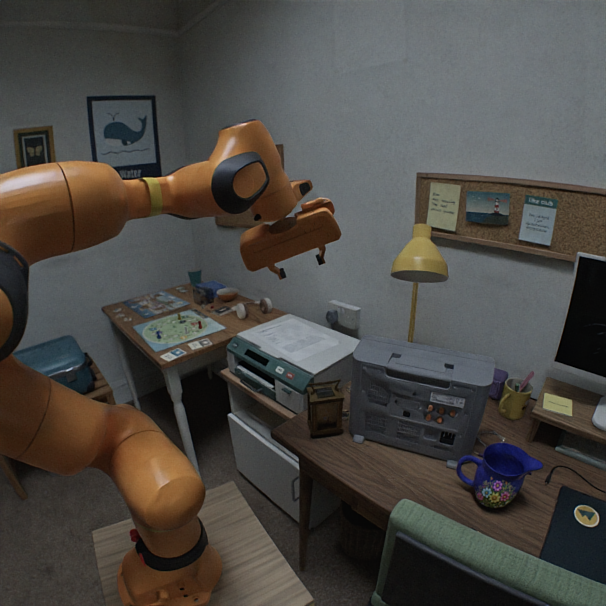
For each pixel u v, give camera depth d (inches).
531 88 28.25
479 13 28.61
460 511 23.96
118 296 79.32
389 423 30.85
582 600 10.63
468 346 42.84
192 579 20.78
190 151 78.88
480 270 39.05
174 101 75.18
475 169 35.85
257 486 58.68
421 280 33.18
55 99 56.96
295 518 51.90
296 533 51.57
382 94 40.97
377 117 42.69
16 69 49.34
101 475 61.97
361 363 30.17
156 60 68.65
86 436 14.39
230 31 57.13
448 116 35.96
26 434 12.08
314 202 25.29
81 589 39.02
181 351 53.02
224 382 95.44
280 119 55.26
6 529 46.11
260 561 24.82
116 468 16.84
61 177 12.45
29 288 64.06
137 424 19.02
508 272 36.53
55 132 59.29
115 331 74.01
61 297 69.59
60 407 13.70
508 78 29.53
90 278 73.42
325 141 50.13
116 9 57.93
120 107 66.95
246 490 60.47
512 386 34.95
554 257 31.62
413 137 40.08
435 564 15.86
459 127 35.50
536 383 36.92
